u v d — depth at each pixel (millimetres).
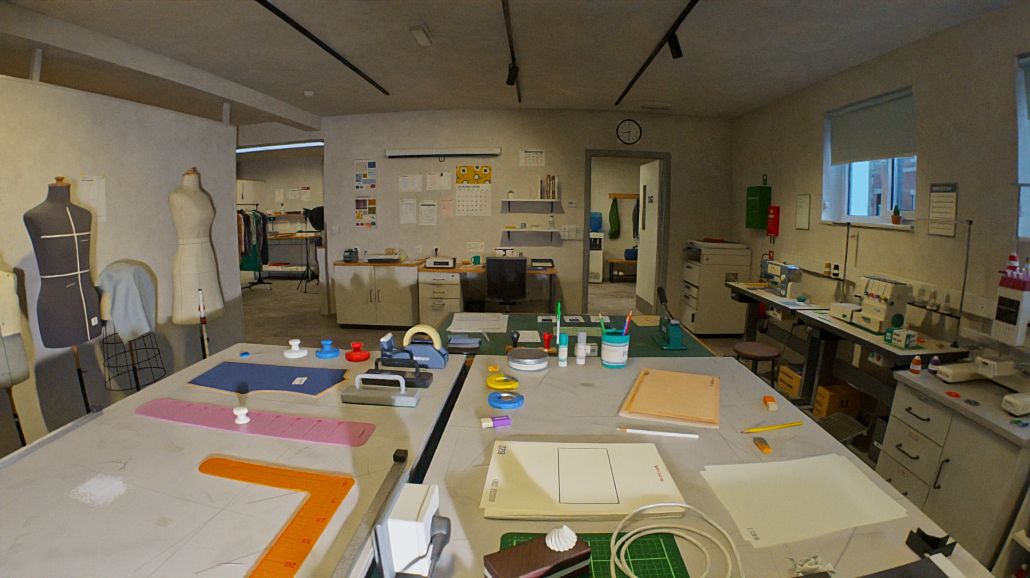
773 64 3017
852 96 2799
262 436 815
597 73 3714
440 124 5256
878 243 2644
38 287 1776
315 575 476
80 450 640
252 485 648
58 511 463
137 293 2206
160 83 2698
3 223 1517
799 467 706
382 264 5009
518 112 5200
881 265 2615
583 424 932
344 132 5308
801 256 3698
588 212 5347
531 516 616
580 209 5357
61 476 547
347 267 5041
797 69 3035
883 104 2515
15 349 1370
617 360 1272
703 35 2662
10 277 1372
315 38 2703
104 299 2081
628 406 1007
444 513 629
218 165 3474
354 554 510
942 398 1403
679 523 596
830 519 552
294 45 2816
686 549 539
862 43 2298
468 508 644
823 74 3034
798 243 3747
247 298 6894
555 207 5365
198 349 3289
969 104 1711
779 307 3035
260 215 7288
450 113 5230
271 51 2869
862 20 1992
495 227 5431
